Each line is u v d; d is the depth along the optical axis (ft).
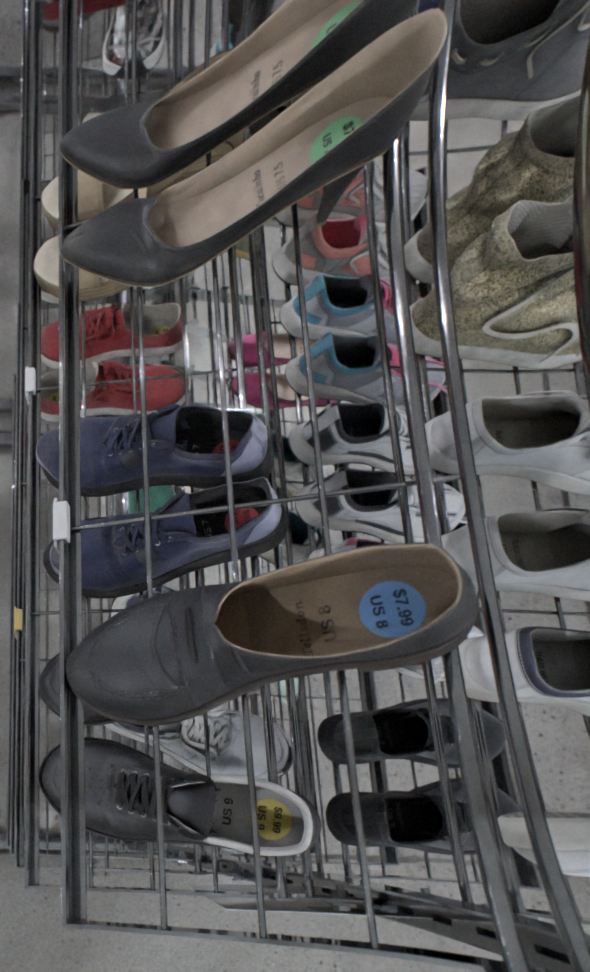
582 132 1.760
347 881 2.527
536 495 2.752
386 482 3.636
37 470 2.958
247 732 1.632
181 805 2.204
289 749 3.201
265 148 1.883
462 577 1.273
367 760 3.333
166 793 2.238
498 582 2.476
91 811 2.399
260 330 2.897
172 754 3.353
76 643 1.869
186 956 6.225
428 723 3.140
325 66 1.851
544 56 2.998
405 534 2.668
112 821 2.367
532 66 3.011
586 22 2.991
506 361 2.841
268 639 1.588
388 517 3.572
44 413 3.914
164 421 2.543
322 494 1.703
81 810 1.756
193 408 2.570
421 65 1.714
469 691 2.386
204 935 1.554
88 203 3.050
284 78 1.852
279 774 3.182
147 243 1.967
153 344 3.880
